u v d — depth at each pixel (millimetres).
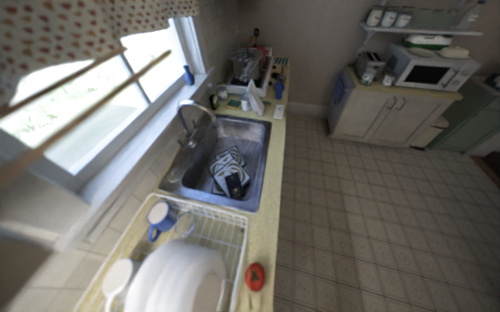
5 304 164
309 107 2243
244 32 1805
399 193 1547
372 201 1498
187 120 1000
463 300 1049
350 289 1092
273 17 1647
